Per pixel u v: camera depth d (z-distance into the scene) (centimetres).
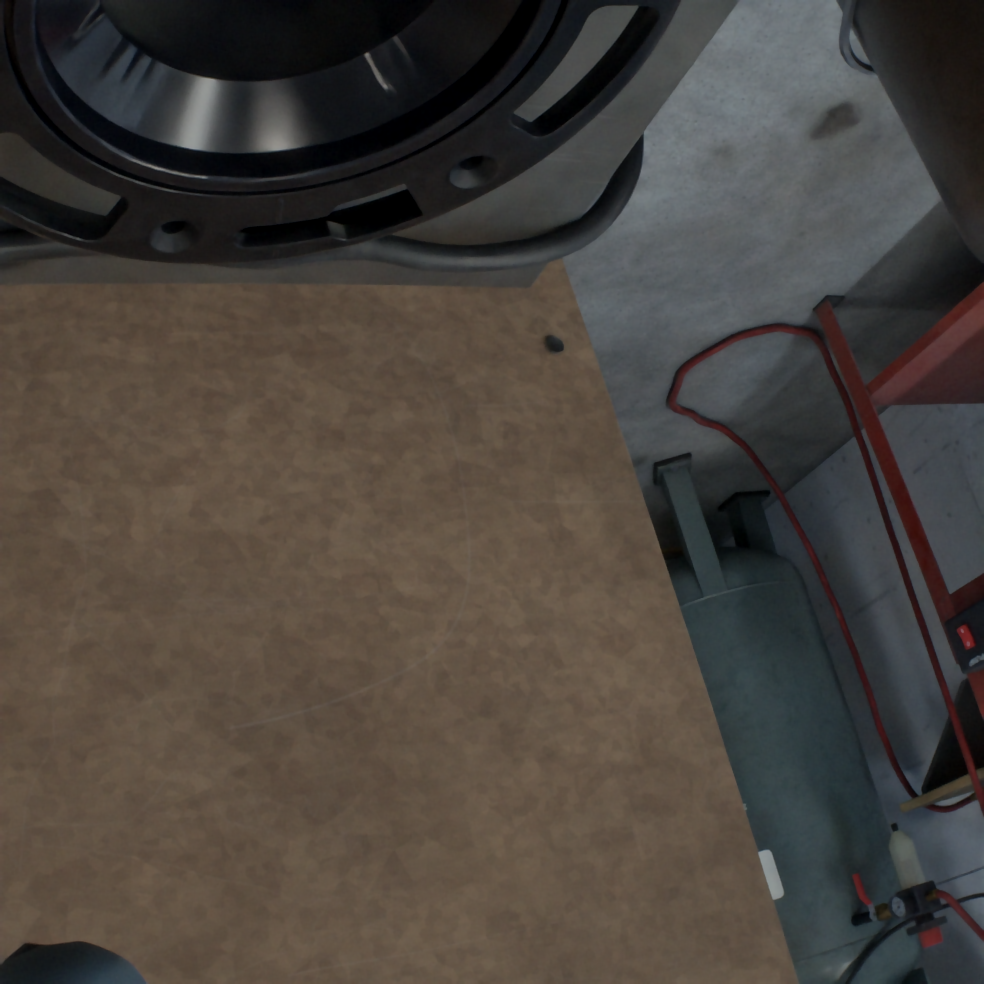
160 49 28.8
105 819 37.5
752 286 233.9
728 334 249.2
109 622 40.5
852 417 264.4
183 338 46.6
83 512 41.9
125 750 38.8
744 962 44.1
